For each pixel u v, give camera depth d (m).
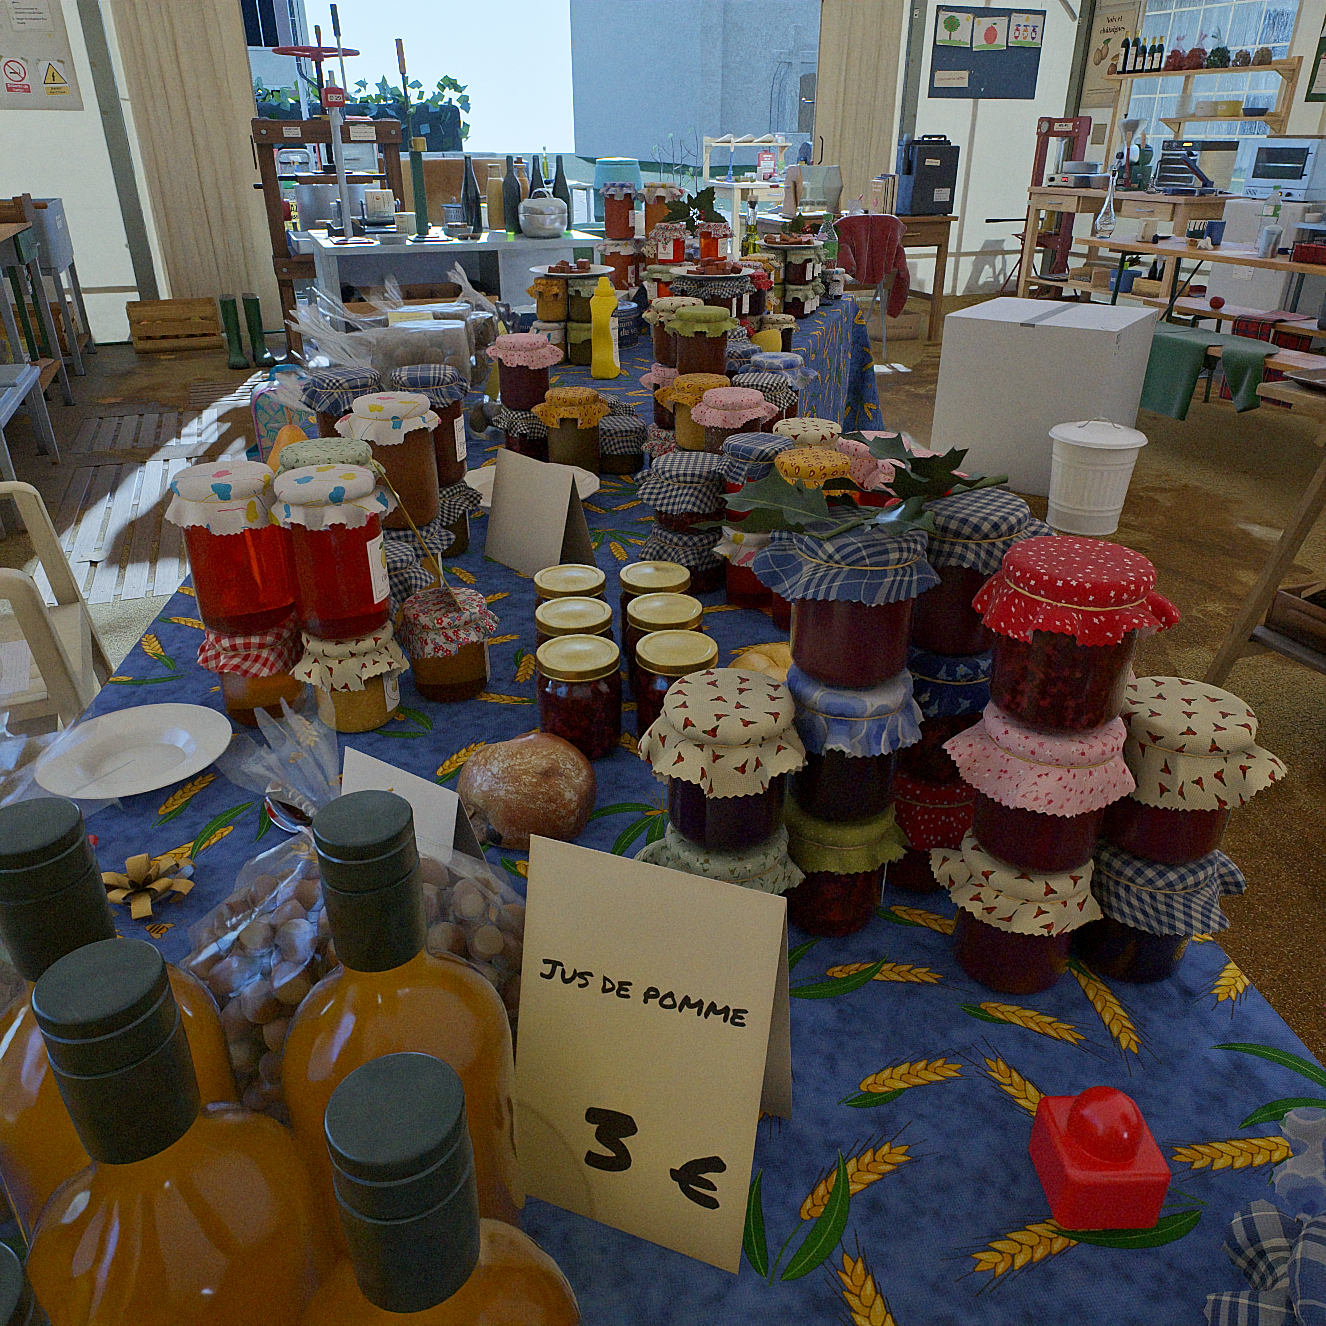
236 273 6.763
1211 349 4.076
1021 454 3.918
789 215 6.226
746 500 0.580
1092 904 0.581
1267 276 6.248
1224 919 0.578
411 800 0.626
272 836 0.751
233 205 6.638
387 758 0.845
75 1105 0.272
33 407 4.323
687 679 0.592
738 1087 0.445
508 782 0.722
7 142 6.120
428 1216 0.234
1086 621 0.496
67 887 0.333
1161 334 4.288
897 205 6.558
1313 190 6.046
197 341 6.491
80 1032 0.260
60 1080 0.270
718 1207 0.460
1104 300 8.430
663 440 1.496
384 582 0.839
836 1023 0.594
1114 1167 0.468
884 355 6.211
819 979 0.625
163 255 6.588
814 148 7.787
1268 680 2.613
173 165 6.417
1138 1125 0.469
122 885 0.678
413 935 0.348
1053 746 0.530
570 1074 0.475
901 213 6.538
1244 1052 0.577
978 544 0.577
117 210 6.437
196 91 6.307
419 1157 0.226
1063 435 3.466
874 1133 0.529
